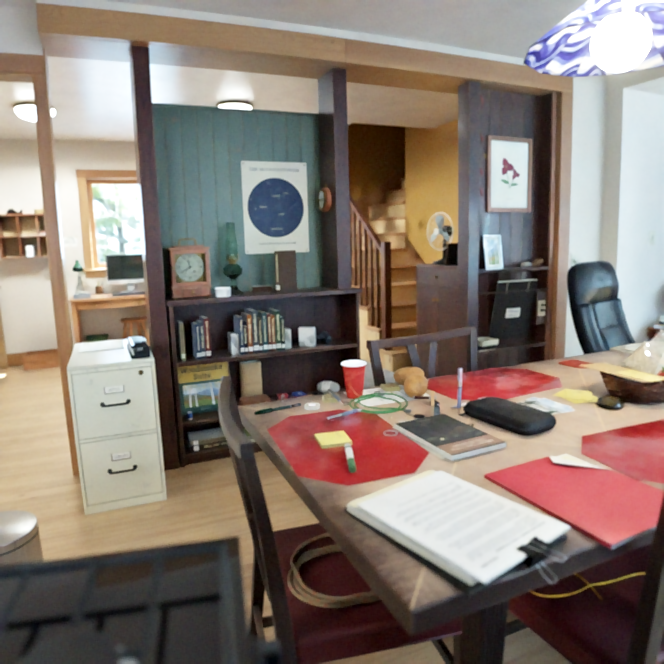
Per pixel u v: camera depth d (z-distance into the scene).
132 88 2.687
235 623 0.461
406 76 3.207
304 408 1.555
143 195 2.669
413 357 1.930
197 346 2.933
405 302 5.676
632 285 3.930
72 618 0.423
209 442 3.032
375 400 1.613
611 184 3.810
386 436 1.306
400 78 3.246
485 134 3.551
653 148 3.833
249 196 3.187
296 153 3.267
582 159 3.747
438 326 3.967
